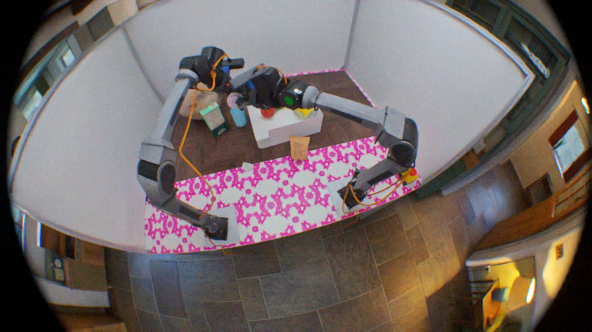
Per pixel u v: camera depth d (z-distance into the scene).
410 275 1.173
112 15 0.941
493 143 0.851
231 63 0.491
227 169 0.749
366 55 0.906
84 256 0.604
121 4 1.023
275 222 0.636
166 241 0.554
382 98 0.902
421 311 0.938
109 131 0.448
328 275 1.237
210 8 0.601
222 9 0.632
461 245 1.246
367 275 1.219
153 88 0.828
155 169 0.258
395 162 0.345
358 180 0.540
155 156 0.261
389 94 0.832
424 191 1.423
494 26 0.377
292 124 0.738
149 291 0.960
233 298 1.092
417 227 1.423
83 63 0.231
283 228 0.624
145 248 0.518
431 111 0.588
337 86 1.075
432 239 1.339
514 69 0.175
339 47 1.036
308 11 0.772
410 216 1.490
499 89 0.256
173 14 0.536
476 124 0.385
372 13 0.691
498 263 0.672
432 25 0.409
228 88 0.493
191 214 0.391
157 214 0.613
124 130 0.557
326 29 0.899
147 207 0.624
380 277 1.201
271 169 0.755
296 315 1.040
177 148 0.805
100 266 0.779
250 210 0.657
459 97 0.430
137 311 0.765
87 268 0.564
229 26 0.732
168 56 0.724
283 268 1.270
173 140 0.834
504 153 0.752
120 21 1.196
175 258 1.219
